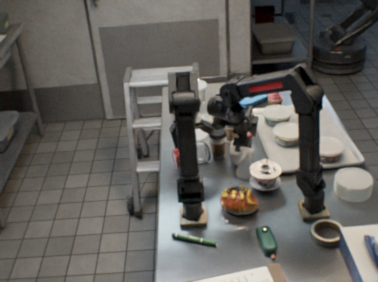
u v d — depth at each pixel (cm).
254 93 140.9
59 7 350.1
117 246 269.7
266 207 154.2
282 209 152.8
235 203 149.2
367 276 118.1
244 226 147.3
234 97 145.7
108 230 281.5
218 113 152.4
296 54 429.1
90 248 269.6
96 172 333.0
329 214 149.2
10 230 286.6
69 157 351.6
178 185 146.0
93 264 258.9
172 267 134.9
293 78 128.6
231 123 154.3
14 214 299.3
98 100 389.4
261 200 157.3
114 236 276.8
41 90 383.0
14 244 275.9
